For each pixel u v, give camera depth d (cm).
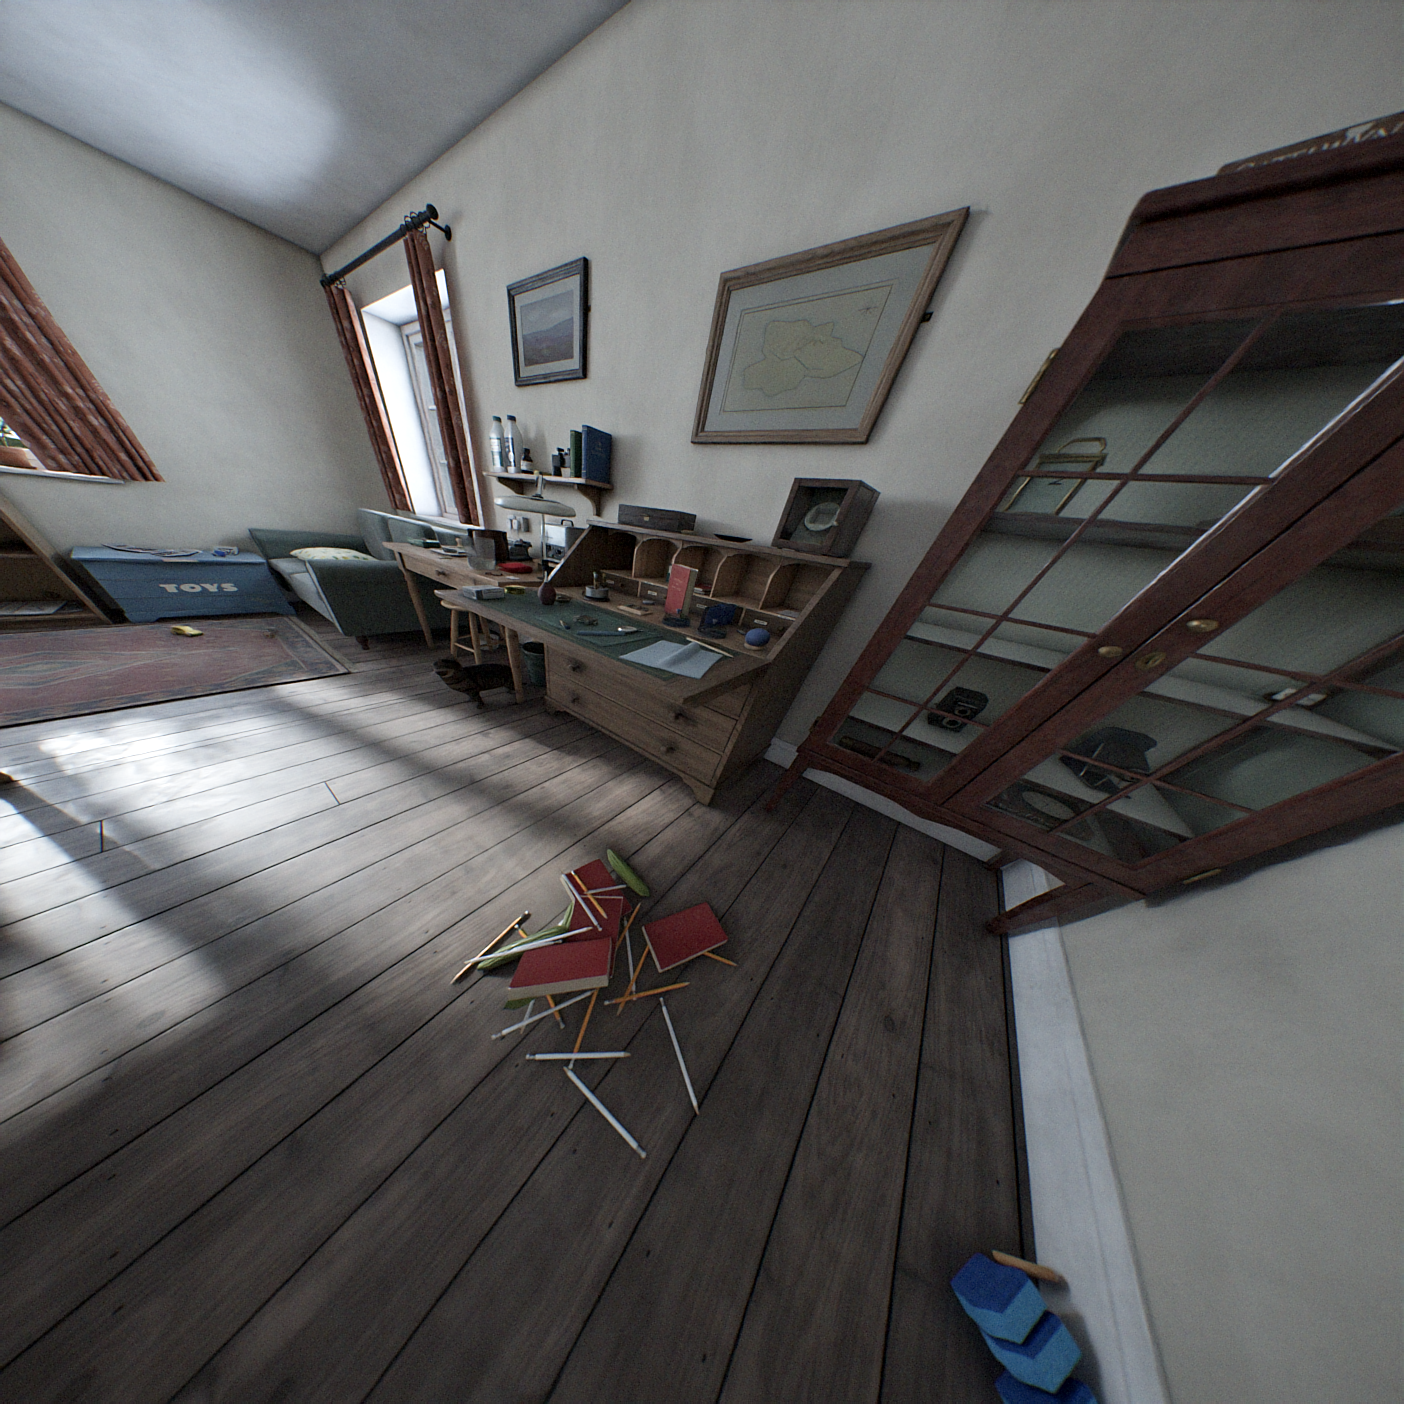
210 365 188.6
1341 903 49.1
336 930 75.0
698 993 73.6
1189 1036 53.4
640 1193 50.6
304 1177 48.2
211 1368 37.3
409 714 150.8
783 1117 59.2
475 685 154.9
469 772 123.8
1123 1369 39.0
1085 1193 50.4
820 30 68.3
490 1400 37.7
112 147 143.1
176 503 204.5
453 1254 44.7
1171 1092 51.1
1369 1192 34.9
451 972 71.1
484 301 142.2
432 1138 52.5
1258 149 51.0
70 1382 35.9
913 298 75.3
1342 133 37.8
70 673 143.6
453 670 142.8
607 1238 47.1
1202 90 51.4
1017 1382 41.2
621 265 106.9
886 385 82.8
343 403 228.6
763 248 86.6
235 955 68.9
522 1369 39.3
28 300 148.0
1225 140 52.0
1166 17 50.8
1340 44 45.7
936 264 71.0
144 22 99.6
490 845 98.6
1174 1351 38.1
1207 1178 43.6
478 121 112.5
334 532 259.2
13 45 110.7
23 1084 51.9
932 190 68.7
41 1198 44.3
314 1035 60.5
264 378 202.5
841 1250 48.7
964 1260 49.3
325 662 181.8
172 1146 48.9
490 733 146.3
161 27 100.2
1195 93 51.8
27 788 95.2
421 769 121.9
